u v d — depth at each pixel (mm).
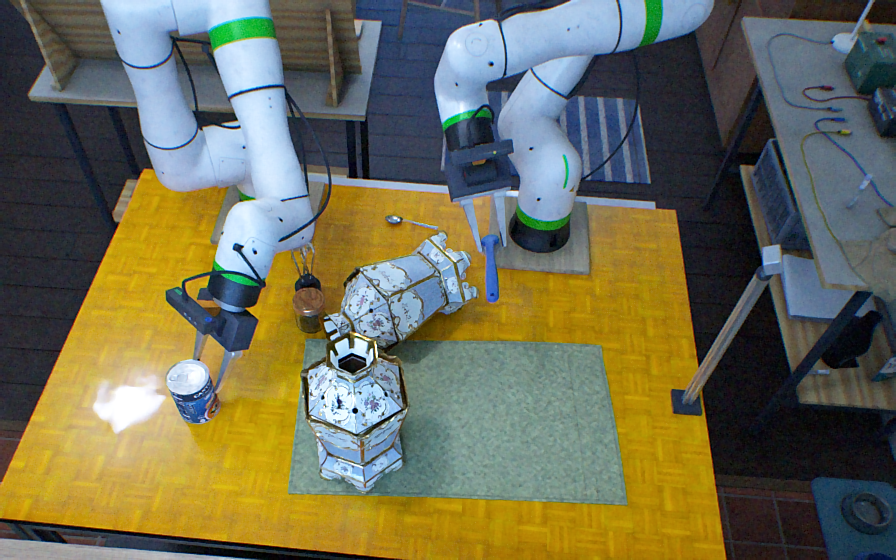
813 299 2429
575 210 1888
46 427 1533
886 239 1825
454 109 1473
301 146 1460
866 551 2188
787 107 2133
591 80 3491
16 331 2621
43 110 3323
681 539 1409
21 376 2513
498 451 1508
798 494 2294
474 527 1419
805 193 1929
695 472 1490
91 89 2147
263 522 1420
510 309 1724
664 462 1502
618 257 1820
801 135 2062
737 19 2926
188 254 1811
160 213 1890
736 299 2738
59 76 2120
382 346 1614
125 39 1325
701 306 2717
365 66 2225
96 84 2161
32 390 2482
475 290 1621
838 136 2061
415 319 1555
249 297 1387
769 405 2284
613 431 1537
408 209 1908
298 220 1405
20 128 3250
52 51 2073
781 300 2450
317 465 1486
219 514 1428
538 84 1666
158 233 1850
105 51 2176
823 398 2233
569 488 1463
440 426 1540
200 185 1689
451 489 1459
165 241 1835
